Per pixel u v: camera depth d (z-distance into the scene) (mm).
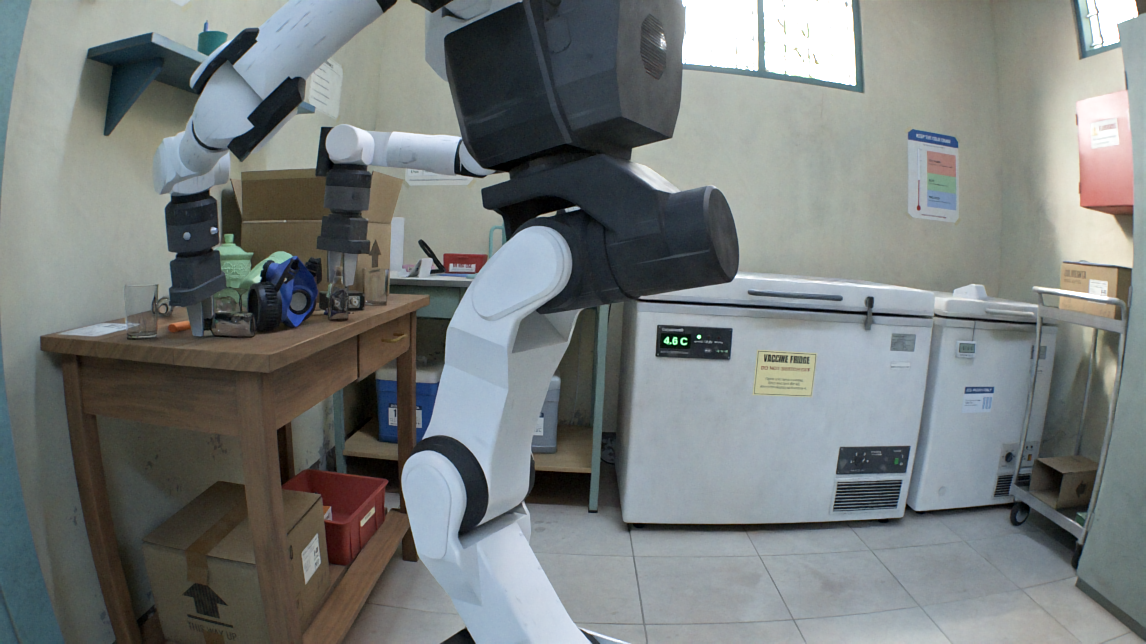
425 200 2768
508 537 955
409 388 1775
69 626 841
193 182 832
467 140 792
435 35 757
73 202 912
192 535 1046
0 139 602
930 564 1822
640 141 832
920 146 2698
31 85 730
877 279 2786
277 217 1476
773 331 2059
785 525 2210
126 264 1110
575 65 703
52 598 809
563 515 2281
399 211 2775
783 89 2683
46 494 841
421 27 2665
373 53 2562
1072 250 2163
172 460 1304
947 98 2664
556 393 2393
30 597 658
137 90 960
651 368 2079
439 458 866
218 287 928
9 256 748
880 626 1493
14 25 567
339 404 2273
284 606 910
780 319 2054
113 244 1057
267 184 1453
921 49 2635
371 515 1625
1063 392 2208
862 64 2672
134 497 1135
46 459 851
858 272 2783
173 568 987
